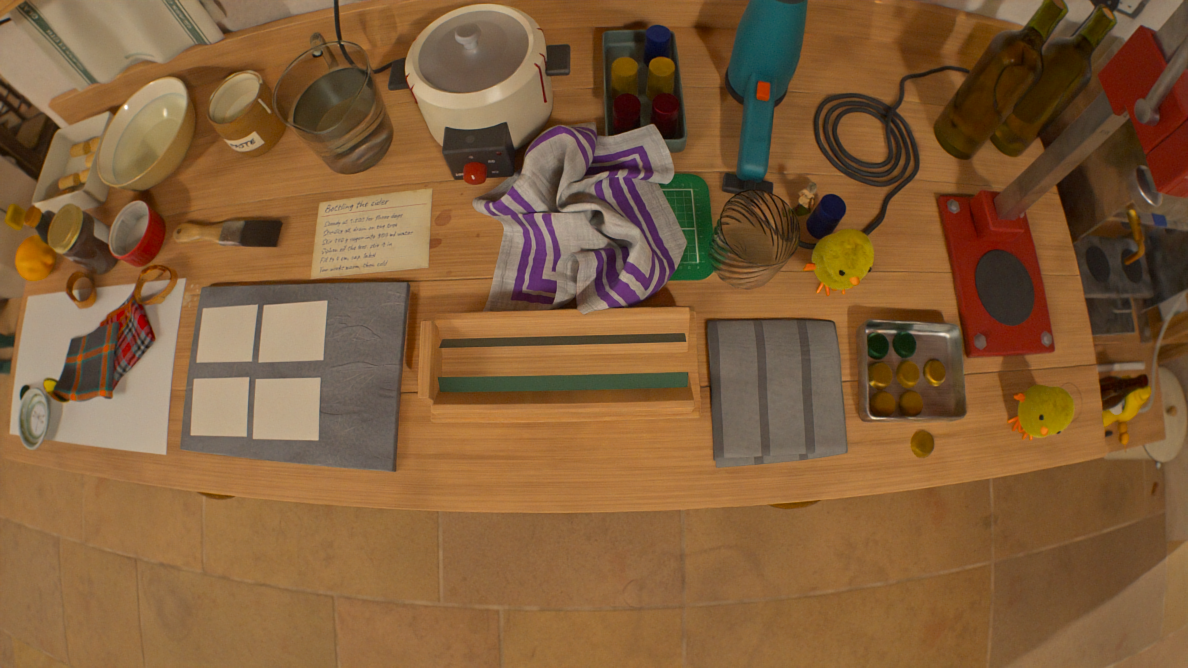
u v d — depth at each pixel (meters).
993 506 1.437
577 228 0.660
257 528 1.497
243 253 0.718
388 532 1.490
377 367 0.659
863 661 1.351
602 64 0.767
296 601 1.442
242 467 0.646
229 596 1.444
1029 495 1.434
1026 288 0.651
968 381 0.642
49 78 0.706
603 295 0.627
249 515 1.506
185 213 0.741
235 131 0.684
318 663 1.395
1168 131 0.315
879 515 1.453
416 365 0.671
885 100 0.744
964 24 0.700
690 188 0.711
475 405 0.613
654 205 0.705
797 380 0.644
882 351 0.644
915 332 0.656
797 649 1.374
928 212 0.699
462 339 0.646
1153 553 1.333
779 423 0.635
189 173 0.759
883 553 1.426
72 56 0.592
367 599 1.447
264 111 0.698
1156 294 1.019
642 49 0.769
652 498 0.626
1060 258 0.677
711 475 0.629
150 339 0.679
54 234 0.616
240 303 0.687
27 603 1.410
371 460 0.633
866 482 0.619
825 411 0.636
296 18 0.719
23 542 1.474
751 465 0.630
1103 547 1.365
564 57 0.655
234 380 0.660
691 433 0.642
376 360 0.662
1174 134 0.308
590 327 0.639
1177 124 0.302
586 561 1.459
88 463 0.650
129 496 1.523
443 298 0.690
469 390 0.632
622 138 0.695
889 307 0.669
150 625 1.412
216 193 0.746
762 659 1.372
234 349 0.670
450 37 0.632
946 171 0.714
